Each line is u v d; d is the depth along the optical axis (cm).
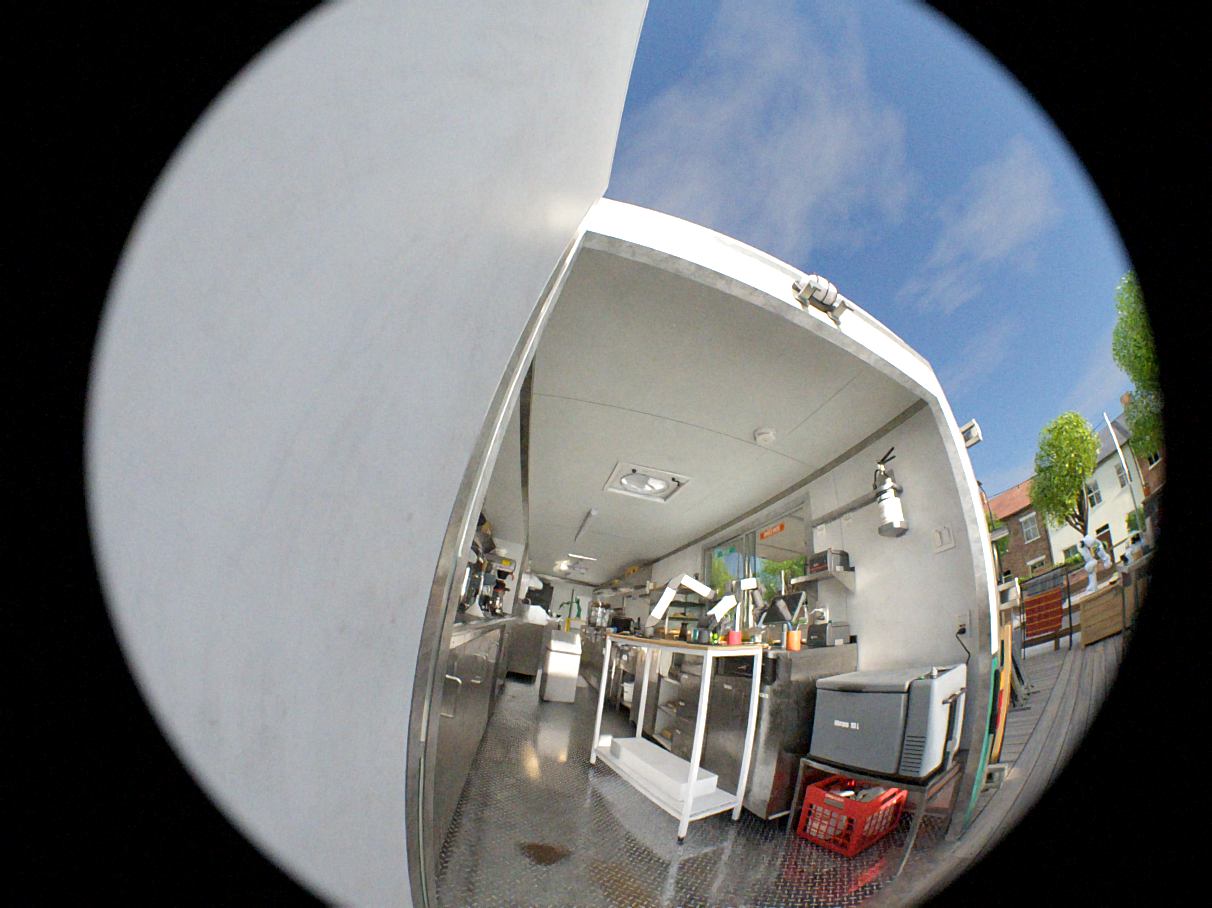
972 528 79.1
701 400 161.6
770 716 107.3
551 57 13.4
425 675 19.6
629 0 17.3
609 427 190.0
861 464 157.9
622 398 165.9
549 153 23.6
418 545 19.0
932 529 103.6
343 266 7.9
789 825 69.7
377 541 13.9
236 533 5.1
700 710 105.8
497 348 28.3
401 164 8.2
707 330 123.4
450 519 24.3
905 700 63.0
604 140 45.1
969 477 88.2
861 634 124.1
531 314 36.7
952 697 51.2
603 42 20.0
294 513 7.9
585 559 537.4
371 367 11.6
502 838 61.6
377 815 8.2
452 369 20.2
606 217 86.1
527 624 422.3
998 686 44.5
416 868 8.7
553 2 8.0
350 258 8.1
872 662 110.4
